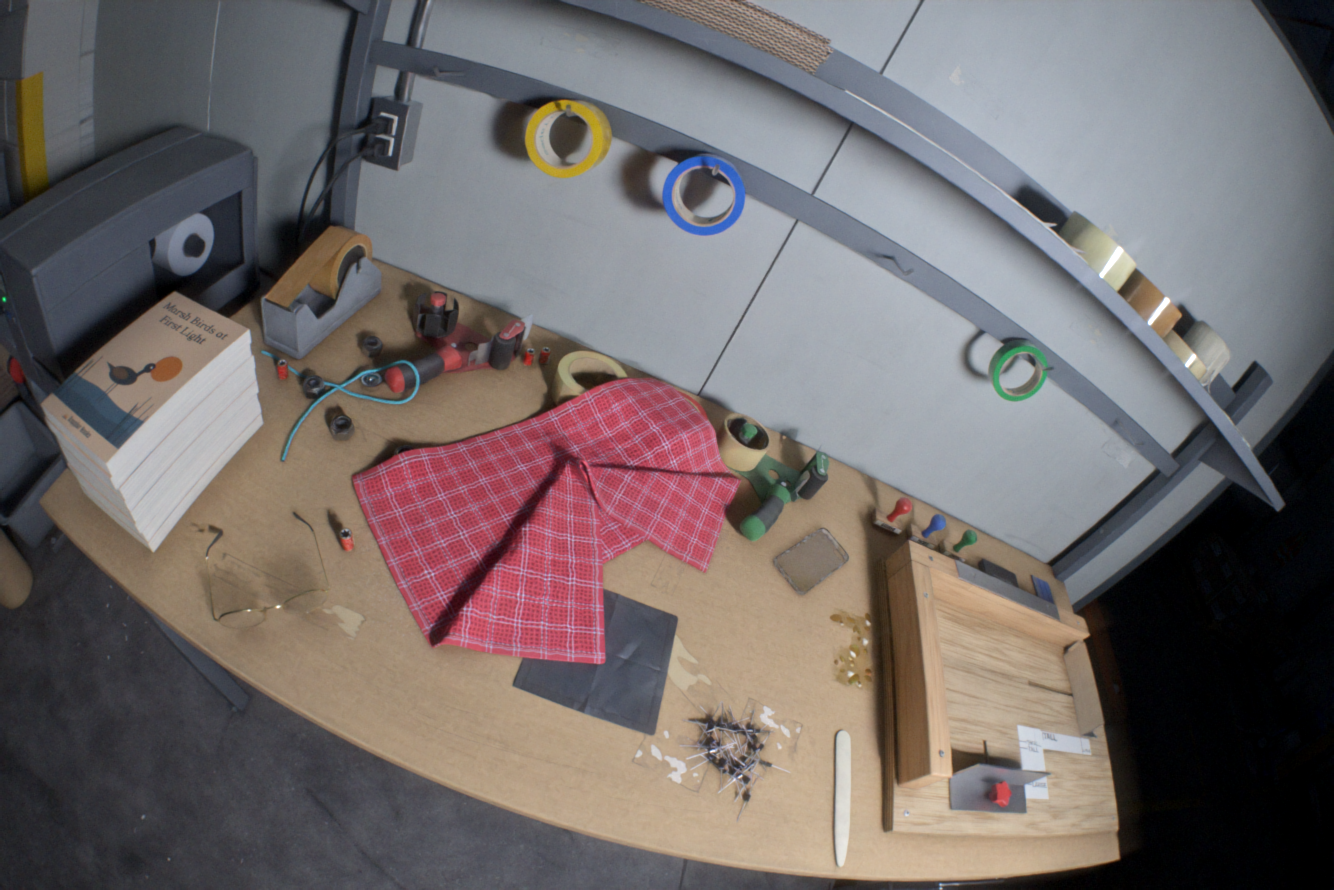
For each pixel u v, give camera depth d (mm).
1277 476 4616
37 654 666
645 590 652
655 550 700
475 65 615
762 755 551
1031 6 451
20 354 424
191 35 585
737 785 512
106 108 672
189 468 445
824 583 773
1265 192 451
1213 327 644
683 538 726
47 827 411
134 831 590
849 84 578
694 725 551
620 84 658
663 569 684
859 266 775
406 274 889
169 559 412
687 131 691
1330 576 3304
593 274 870
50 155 596
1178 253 595
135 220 456
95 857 467
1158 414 790
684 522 743
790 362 911
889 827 516
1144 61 431
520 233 840
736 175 624
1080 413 840
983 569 939
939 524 883
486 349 782
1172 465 797
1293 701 3069
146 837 601
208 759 829
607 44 620
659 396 837
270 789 869
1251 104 374
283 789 886
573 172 649
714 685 595
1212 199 512
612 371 844
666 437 788
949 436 941
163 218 511
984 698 702
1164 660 2601
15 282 317
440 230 855
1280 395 656
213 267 793
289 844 803
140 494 367
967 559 958
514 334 792
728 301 860
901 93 568
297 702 398
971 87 558
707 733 547
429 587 539
